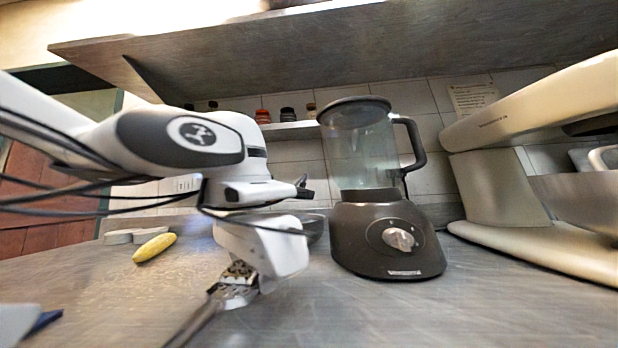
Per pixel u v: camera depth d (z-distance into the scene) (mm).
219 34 426
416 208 278
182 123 147
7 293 258
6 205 94
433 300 191
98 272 317
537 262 245
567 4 399
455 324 157
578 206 231
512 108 319
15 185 1045
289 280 251
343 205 300
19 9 1013
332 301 199
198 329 143
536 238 298
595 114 236
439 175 565
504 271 244
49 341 163
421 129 605
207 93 668
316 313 181
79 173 174
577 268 211
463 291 204
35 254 456
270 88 658
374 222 247
